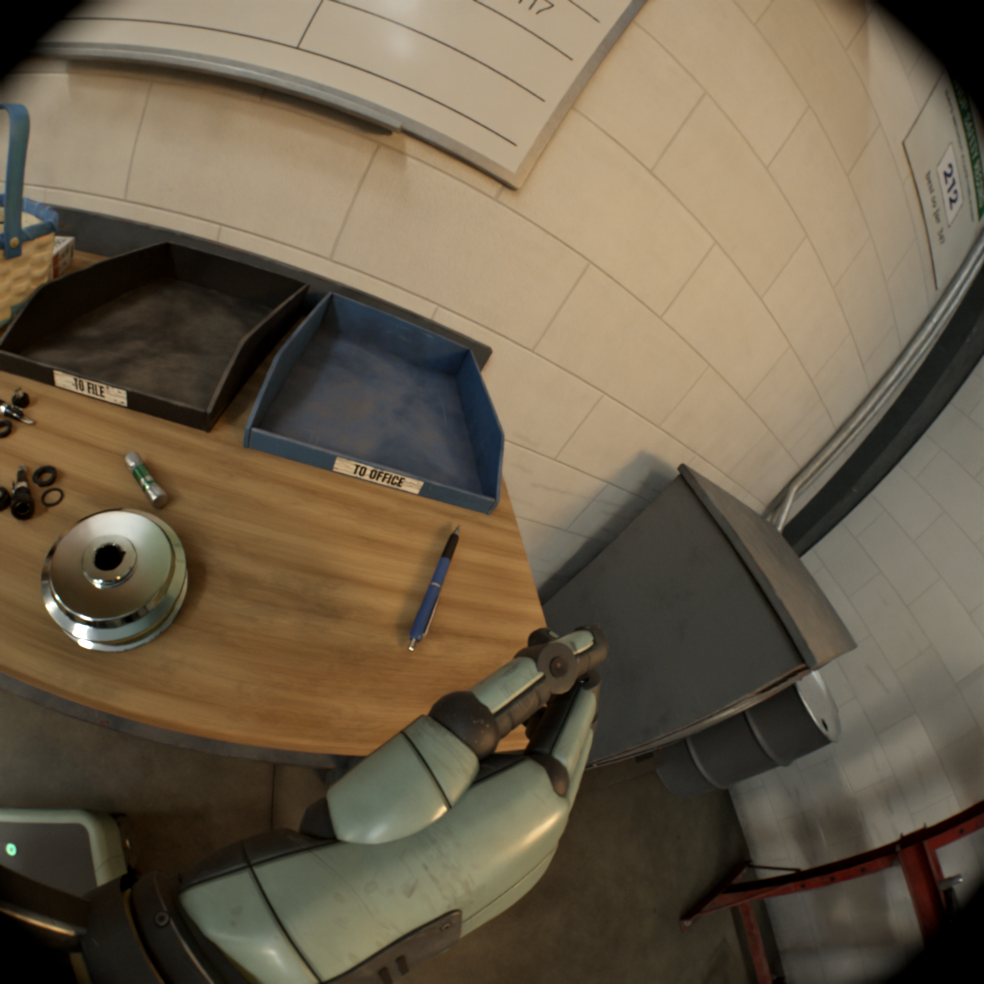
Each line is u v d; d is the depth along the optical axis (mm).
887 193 392
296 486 281
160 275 380
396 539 299
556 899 725
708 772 1075
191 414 248
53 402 182
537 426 791
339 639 212
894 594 957
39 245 161
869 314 635
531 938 608
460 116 359
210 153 326
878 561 1058
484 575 321
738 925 727
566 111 362
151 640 144
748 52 260
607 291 595
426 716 89
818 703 936
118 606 128
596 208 487
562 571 1220
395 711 197
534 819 71
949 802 425
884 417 931
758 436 913
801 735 838
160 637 150
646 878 851
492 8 242
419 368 572
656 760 1191
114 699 114
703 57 285
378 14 232
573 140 406
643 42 281
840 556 1232
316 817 63
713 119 364
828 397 838
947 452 821
